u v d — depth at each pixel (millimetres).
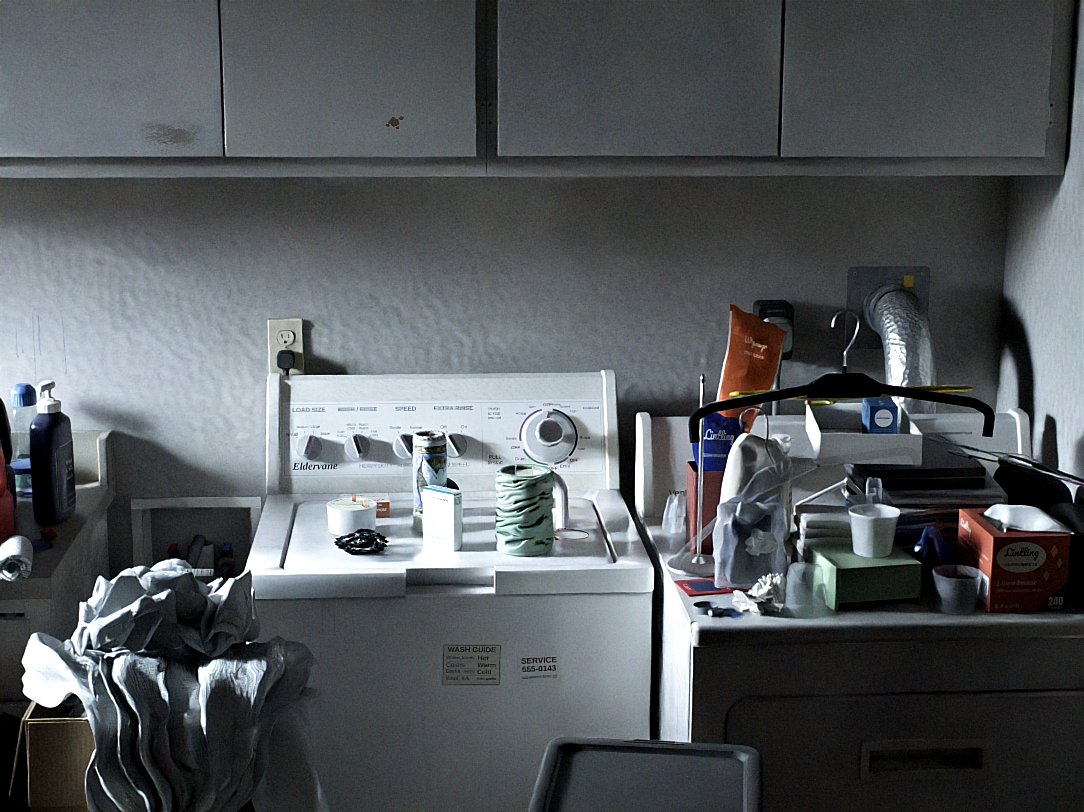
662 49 3202
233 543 3767
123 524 3656
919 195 3626
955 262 3660
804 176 3601
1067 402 3325
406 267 3585
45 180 3499
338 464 3491
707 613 2763
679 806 2338
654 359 3660
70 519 3329
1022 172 3316
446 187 3556
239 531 3763
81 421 3605
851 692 2758
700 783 2408
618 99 3216
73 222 3520
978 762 2806
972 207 3639
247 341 3594
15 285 3538
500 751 3083
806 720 2759
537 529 3061
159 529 3750
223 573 3663
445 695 3054
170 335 3581
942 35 3232
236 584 2787
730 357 3057
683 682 2816
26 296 3545
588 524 3269
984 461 3364
